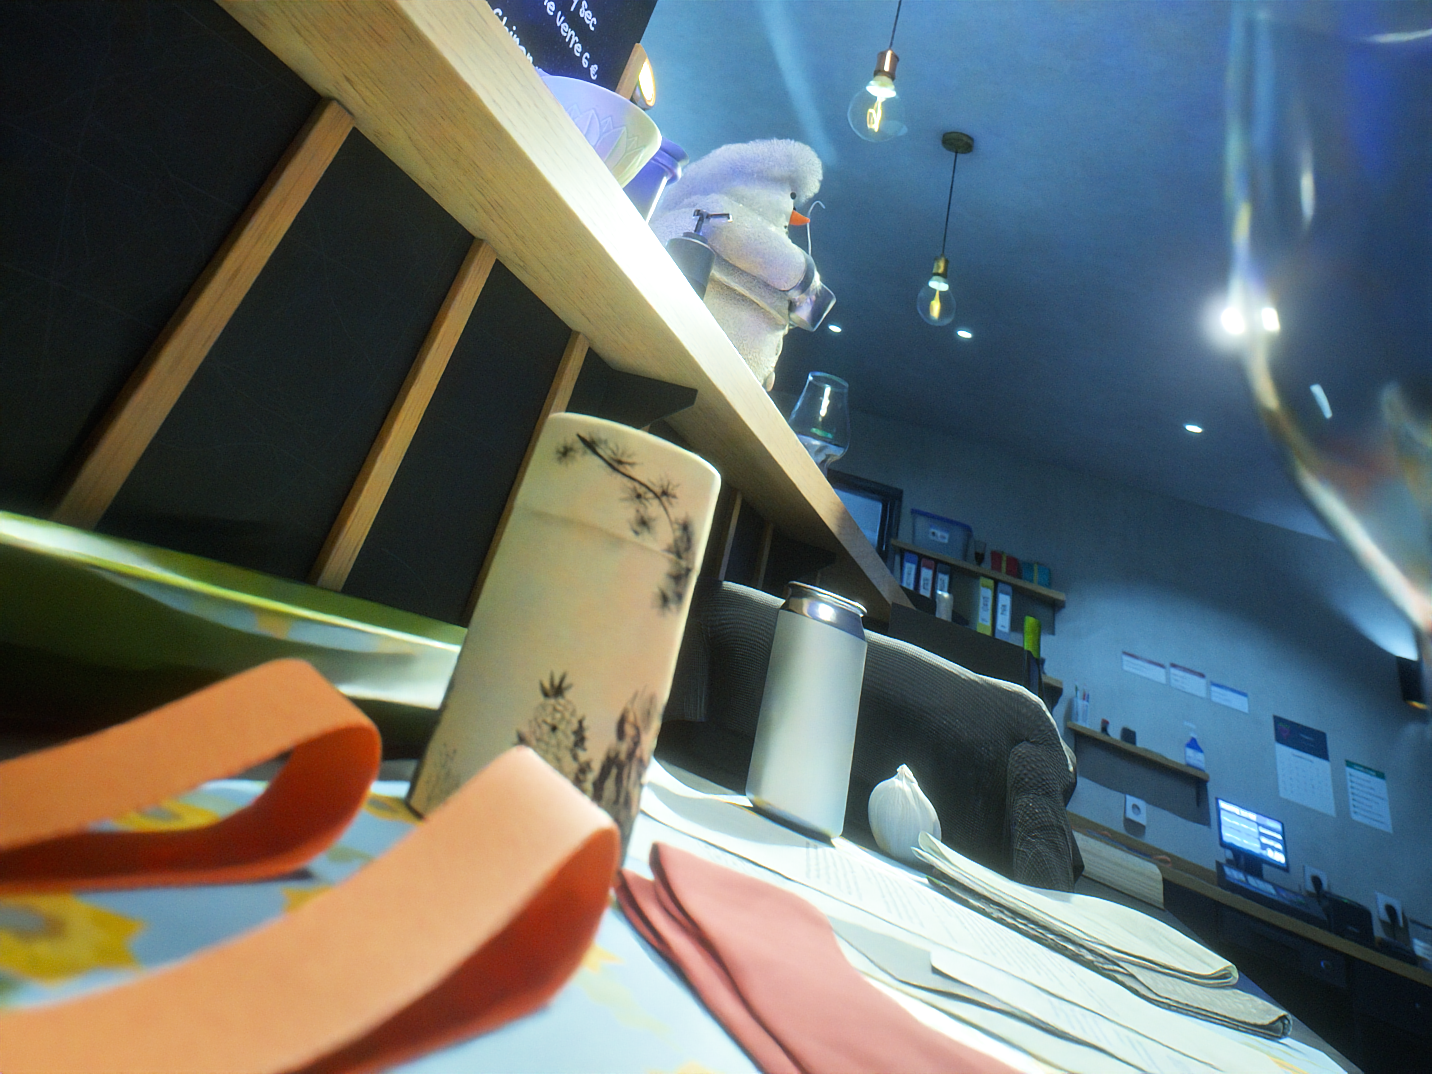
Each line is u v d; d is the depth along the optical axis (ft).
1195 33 7.286
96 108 1.268
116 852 0.609
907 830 2.204
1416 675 14.849
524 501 1.131
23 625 0.824
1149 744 15.398
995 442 18.132
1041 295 12.088
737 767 2.795
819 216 12.186
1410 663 14.954
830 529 3.866
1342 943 12.457
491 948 0.653
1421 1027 11.899
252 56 1.482
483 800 0.649
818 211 12.068
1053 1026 1.124
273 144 1.531
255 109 1.494
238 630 0.957
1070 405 15.123
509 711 0.982
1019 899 1.932
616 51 3.795
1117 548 17.030
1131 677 15.933
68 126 1.238
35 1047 0.367
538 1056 0.551
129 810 0.572
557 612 1.027
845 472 18.855
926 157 10.082
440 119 1.556
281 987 0.460
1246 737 15.196
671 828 1.436
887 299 13.865
